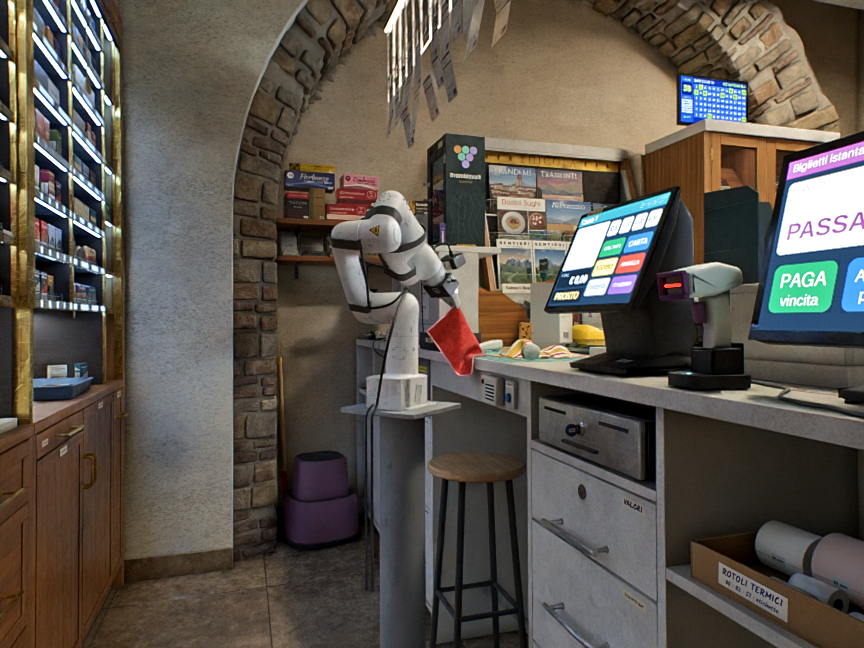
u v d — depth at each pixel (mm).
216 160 2760
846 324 745
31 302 1486
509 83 3786
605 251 1214
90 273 2377
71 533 1832
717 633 981
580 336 2087
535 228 3543
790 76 3832
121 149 2595
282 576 2685
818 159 844
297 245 3394
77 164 2104
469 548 2156
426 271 1627
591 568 1153
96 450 2139
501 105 3769
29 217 1475
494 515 2012
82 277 2368
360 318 1533
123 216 2610
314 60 3023
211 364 2749
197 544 2728
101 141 2391
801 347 992
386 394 1452
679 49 4031
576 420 1199
